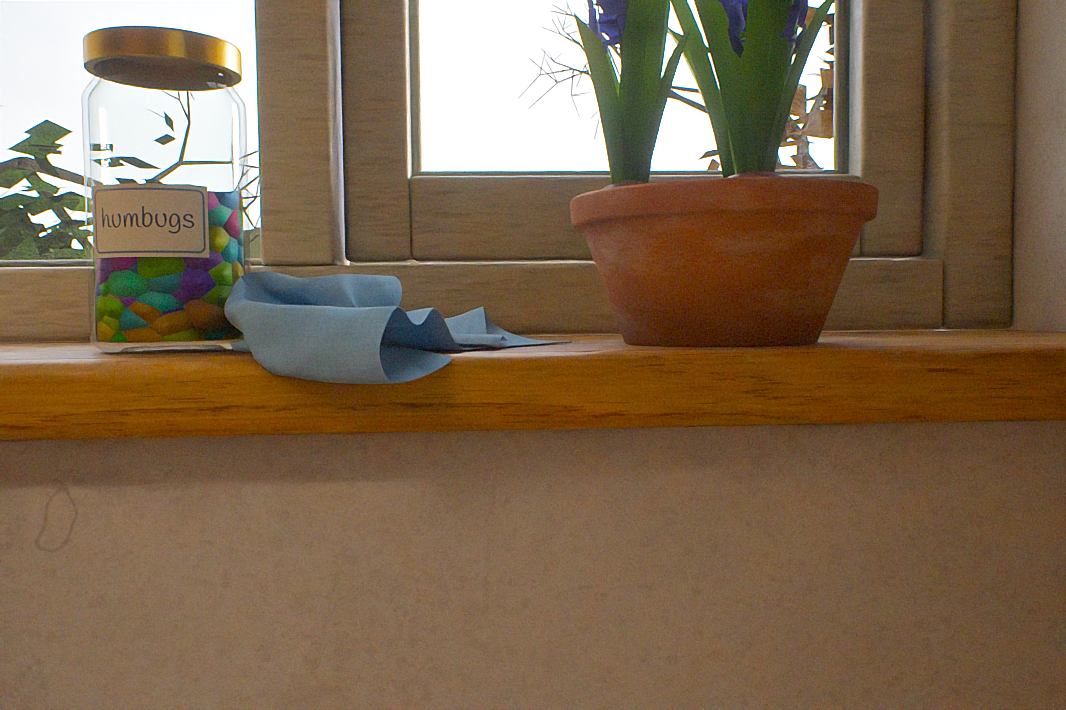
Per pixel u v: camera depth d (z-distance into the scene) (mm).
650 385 356
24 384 342
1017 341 416
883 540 390
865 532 389
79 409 343
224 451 372
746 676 389
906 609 392
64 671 371
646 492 383
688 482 384
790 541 387
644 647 386
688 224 377
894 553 390
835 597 390
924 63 605
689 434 383
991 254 591
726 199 366
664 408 357
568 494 381
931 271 589
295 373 335
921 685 394
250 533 374
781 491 386
